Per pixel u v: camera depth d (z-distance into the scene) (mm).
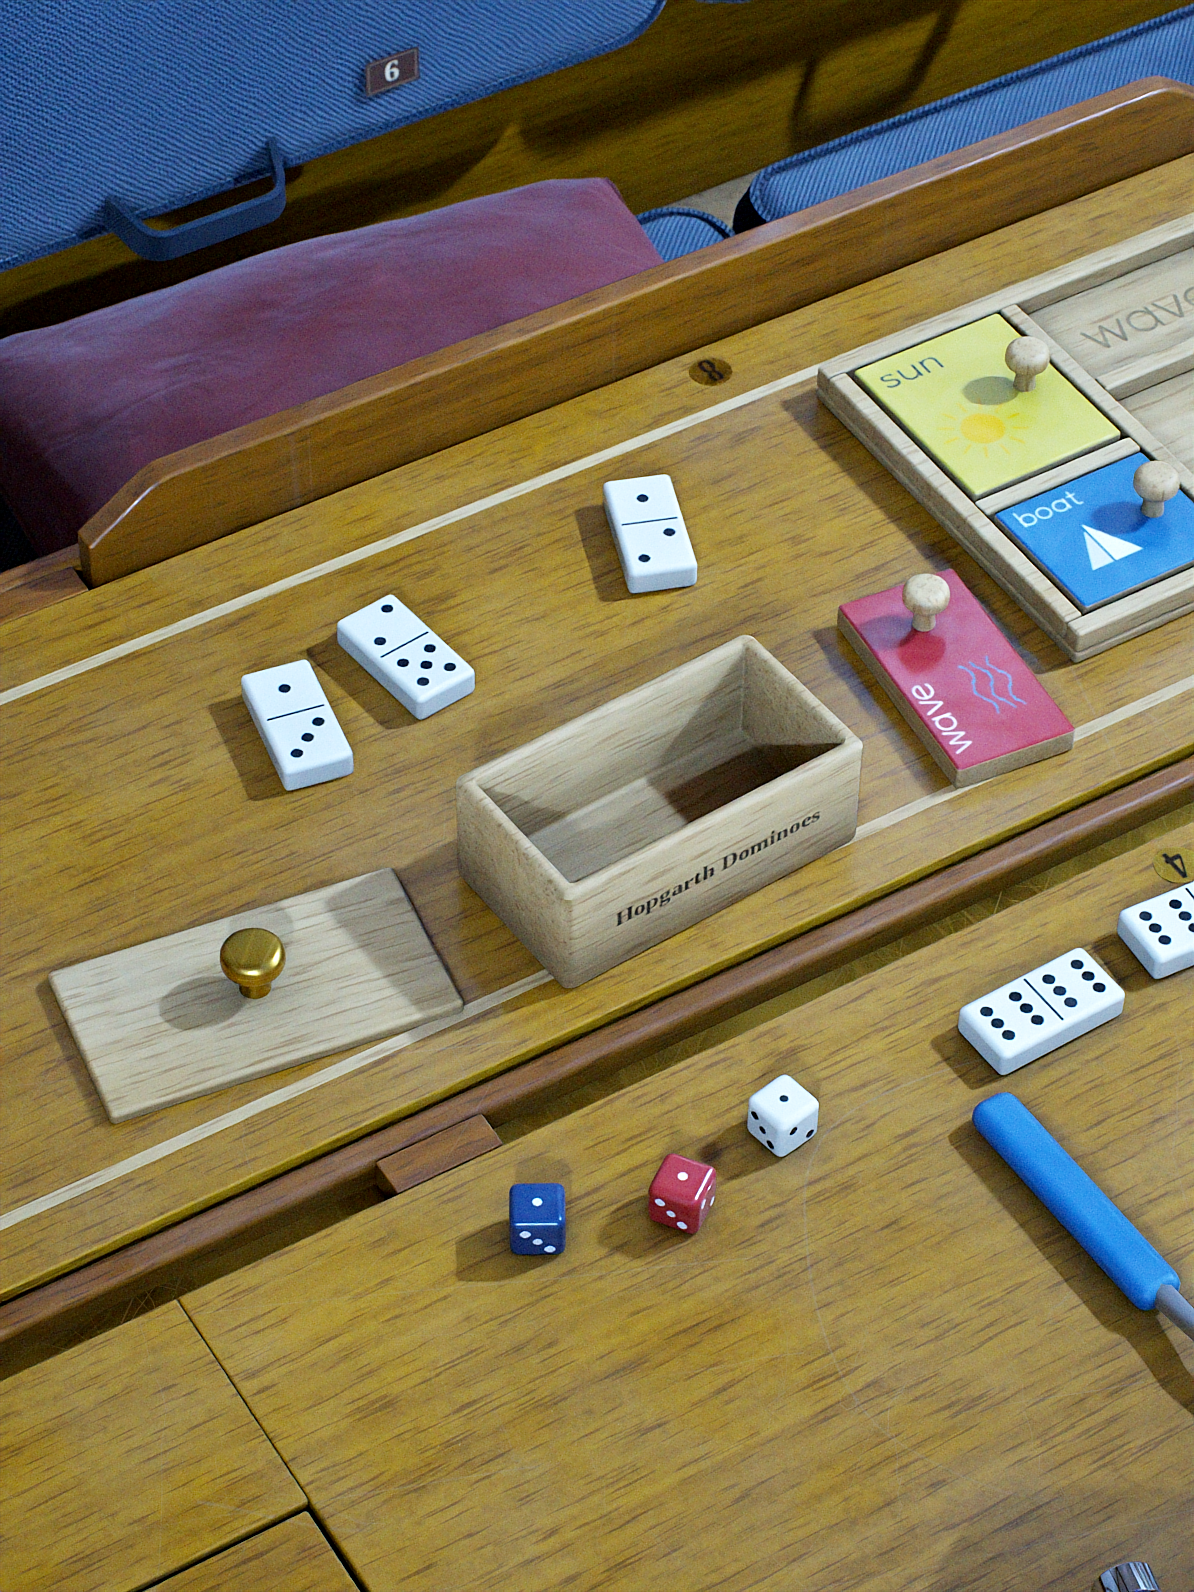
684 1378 1274
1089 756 1457
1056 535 1511
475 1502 1242
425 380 1540
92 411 1866
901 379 1571
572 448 1568
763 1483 1248
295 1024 1364
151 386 1863
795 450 1568
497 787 1392
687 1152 1334
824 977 1402
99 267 2084
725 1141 1338
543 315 1563
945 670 1471
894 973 1387
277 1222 1324
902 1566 1228
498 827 1369
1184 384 1586
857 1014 1375
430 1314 1290
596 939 1370
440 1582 1223
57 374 1893
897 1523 1238
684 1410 1266
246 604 1508
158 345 1888
